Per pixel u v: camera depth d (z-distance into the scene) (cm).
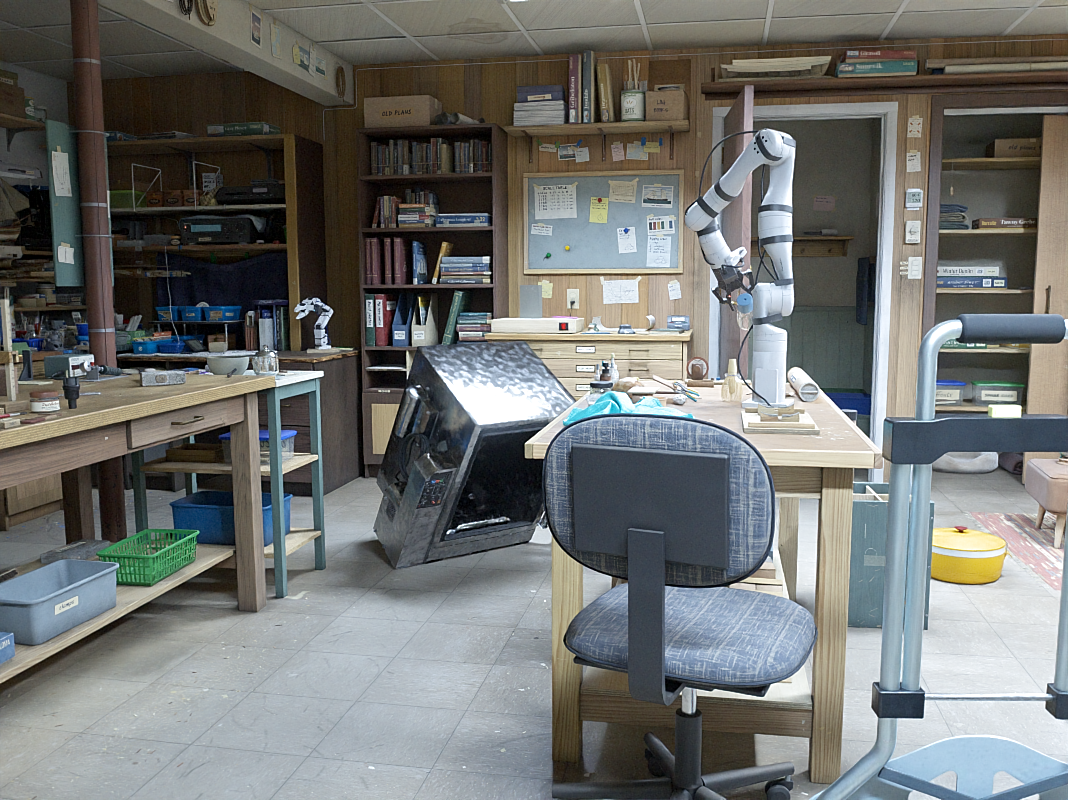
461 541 376.0
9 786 205.1
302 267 532.2
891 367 512.4
